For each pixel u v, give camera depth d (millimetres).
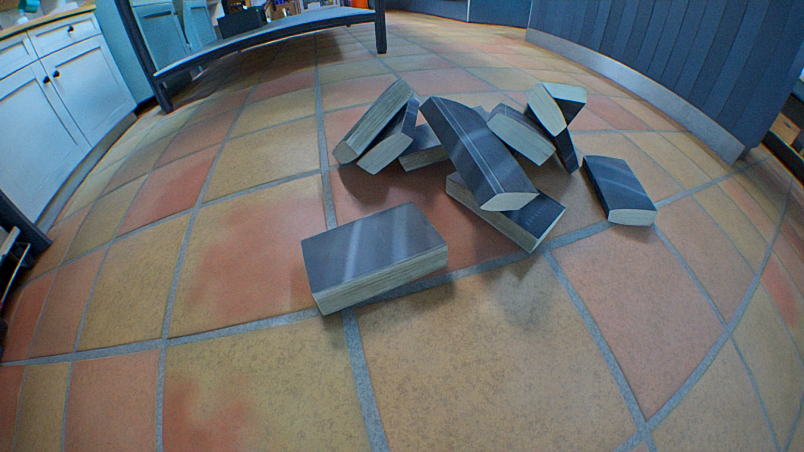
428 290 331
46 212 467
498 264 354
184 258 373
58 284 327
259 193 467
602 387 234
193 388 243
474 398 247
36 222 414
